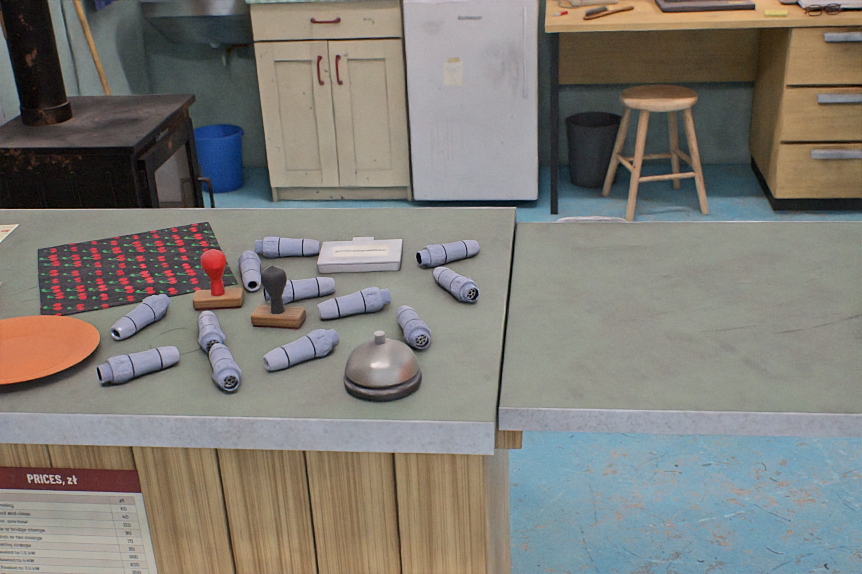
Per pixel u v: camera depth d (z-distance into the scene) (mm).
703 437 2728
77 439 1141
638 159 4025
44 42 2803
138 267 1477
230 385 1153
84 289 1418
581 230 1557
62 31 3944
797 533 2366
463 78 4060
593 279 1401
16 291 1426
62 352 1251
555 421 1118
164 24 4333
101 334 1298
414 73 4073
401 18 4089
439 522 1196
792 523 2398
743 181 4443
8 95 3558
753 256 1444
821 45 3787
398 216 1615
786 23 3758
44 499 1242
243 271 1403
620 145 4232
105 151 2677
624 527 2413
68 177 2738
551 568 2297
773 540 2348
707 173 4554
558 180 4560
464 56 4024
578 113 4512
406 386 1125
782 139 3945
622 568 2287
